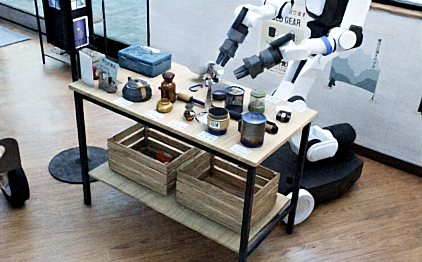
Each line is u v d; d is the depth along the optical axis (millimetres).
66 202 2876
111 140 2688
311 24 2604
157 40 4108
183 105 2379
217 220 2454
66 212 2804
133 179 2716
